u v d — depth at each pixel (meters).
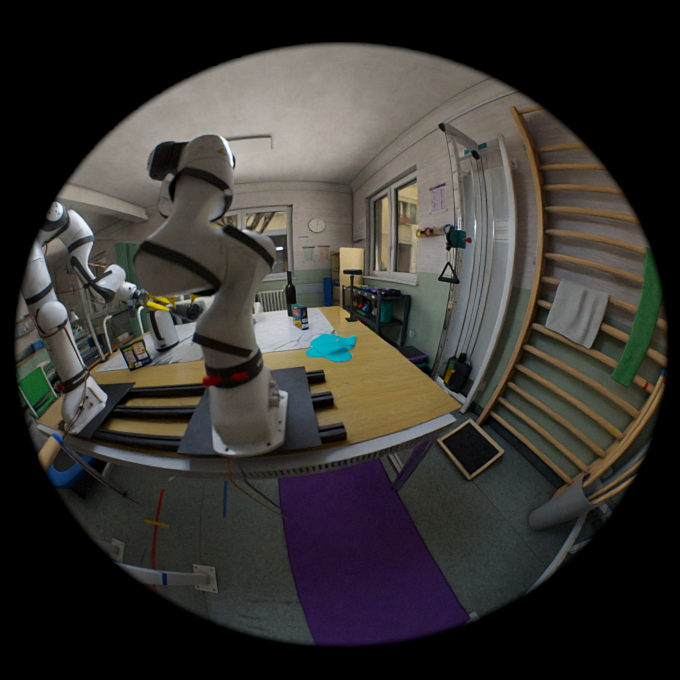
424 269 1.551
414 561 0.328
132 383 0.373
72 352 0.152
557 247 0.430
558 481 0.370
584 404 0.373
